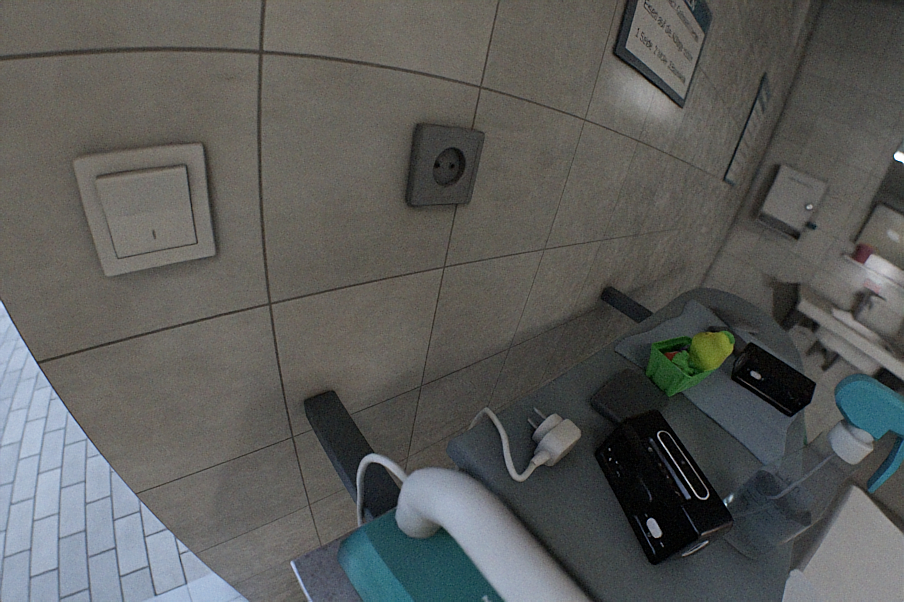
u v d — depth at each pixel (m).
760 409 0.445
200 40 0.152
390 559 0.184
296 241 0.275
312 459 0.451
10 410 0.910
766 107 1.061
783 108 1.392
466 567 0.187
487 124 0.327
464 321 0.496
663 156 0.630
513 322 0.591
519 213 0.439
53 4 0.093
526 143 0.375
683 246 1.151
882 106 0.992
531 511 0.277
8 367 1.051
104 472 0.896
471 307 0.487
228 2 0.148
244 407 0.329
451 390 0.586
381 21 0.210
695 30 0.444
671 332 0.593
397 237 0.341
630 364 0.488
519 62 0.303
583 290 0.715
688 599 0.215
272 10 0.166
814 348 1.560
